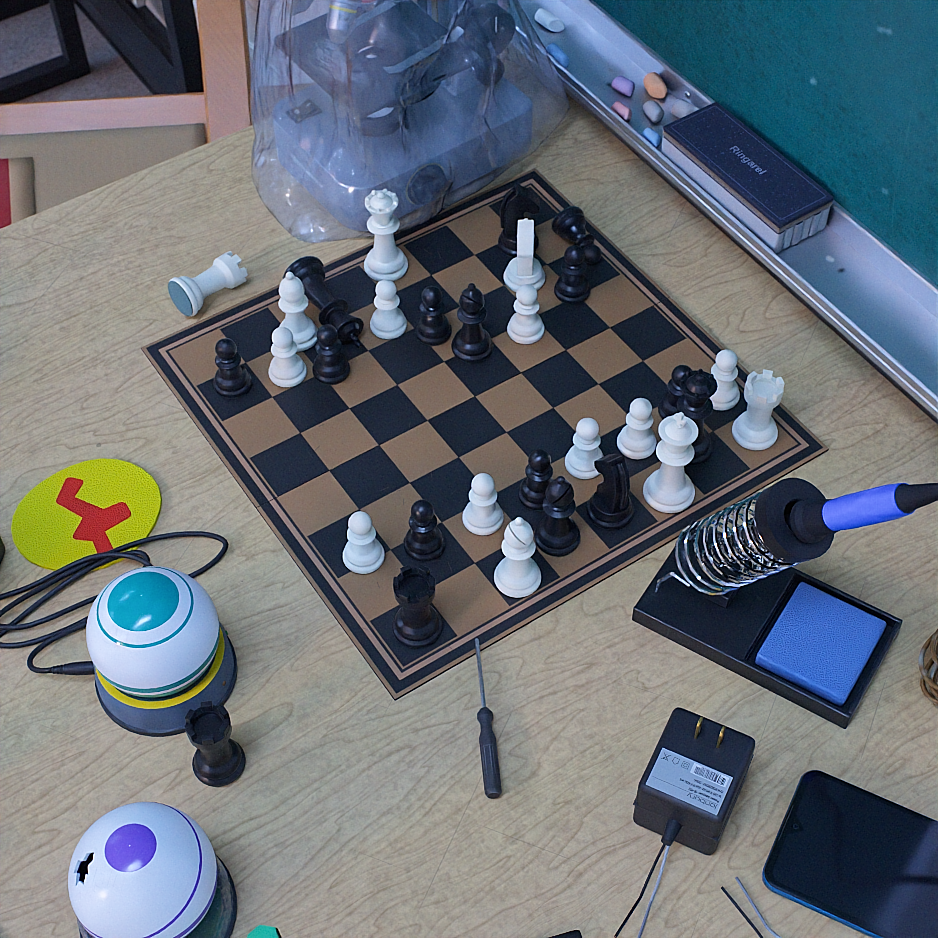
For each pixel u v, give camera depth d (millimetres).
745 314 1077
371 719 879
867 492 778
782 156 1075
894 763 859
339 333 1045
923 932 790
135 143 1438
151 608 828
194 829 766
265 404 1025
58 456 1002
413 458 996
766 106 1079
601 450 999
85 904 742
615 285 1093
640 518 964
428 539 935
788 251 1059
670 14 1128
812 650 886
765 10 1032
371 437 1007
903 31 930
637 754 864
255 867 824
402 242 1122
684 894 813
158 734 870
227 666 882
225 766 847
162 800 849
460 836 834
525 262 1073
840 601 907
